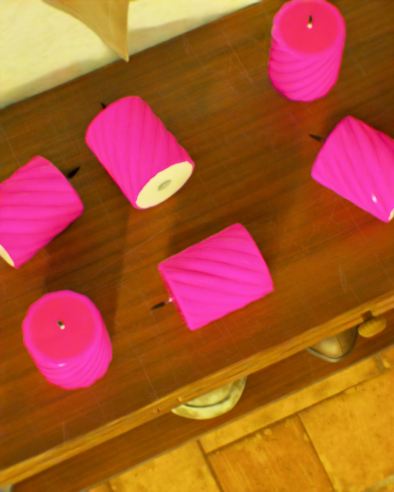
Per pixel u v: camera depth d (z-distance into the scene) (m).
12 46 1.095
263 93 1.185
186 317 1.045
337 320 1.101
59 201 1.079
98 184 1.152
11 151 1.166
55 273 1.121
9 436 1.066
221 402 1.403
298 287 1.112
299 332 1.096
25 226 1.067
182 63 1.198
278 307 1.105
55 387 1.082
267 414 1.544
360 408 1.545
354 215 1.137
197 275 1.041
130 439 1.443
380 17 1.213
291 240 1.129
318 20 1.111
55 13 1.077
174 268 1.050
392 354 1.570
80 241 1.132
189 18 1.197
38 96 1.188
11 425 1.070
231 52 1.202
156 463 1.524
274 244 1.128
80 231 1.135
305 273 1.117
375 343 1.480
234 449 1.528
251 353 1.090
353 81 1.188
